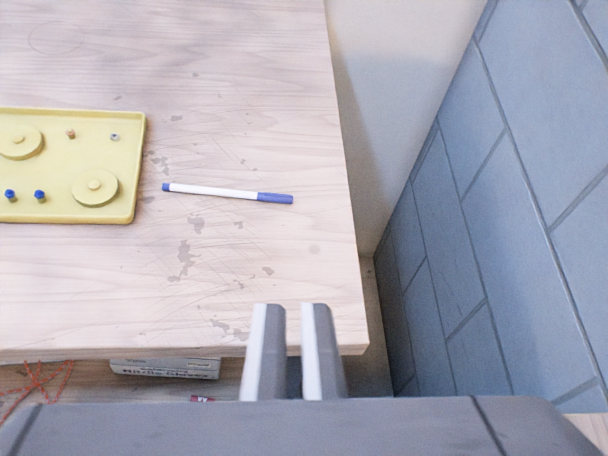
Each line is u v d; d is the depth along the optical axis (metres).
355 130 1.154
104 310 0.518
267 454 0.079
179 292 0.538
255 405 0.089
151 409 0.088
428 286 1.160
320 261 0.578
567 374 0.674
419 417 0.086
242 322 0.528
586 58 0.645
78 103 0.663
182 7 0.793
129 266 0.547
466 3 0.905
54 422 0.086
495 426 0.085
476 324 0.928
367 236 1.532
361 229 1.498
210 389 1.080
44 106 0.653
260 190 0.621
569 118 0.676
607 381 0.601
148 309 0.524
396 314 1.387
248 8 0.811
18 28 0.725
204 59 0.735
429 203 1.161
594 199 0.627
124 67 0.708
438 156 1.113
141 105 0.673
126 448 0.081
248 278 0.556
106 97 0.674
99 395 1.048
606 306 0.605
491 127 0.883
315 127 0.689
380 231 1.513
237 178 0.627
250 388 0.111
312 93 0.723
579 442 0.085
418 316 1.221
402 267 1.342
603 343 0.609
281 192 0.623
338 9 0.900
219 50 0.749
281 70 0.742
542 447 0.081
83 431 0.084
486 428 0.084
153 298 0.531
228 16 0.794
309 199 0.623
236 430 0.084
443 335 1.074
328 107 0.712
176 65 0.722
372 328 1.503
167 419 0.086
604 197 0.610
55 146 0.618
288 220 0.603
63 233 0.559
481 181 0.916
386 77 1.033
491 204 0.879
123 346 0.501
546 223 0.723
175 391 1.069
